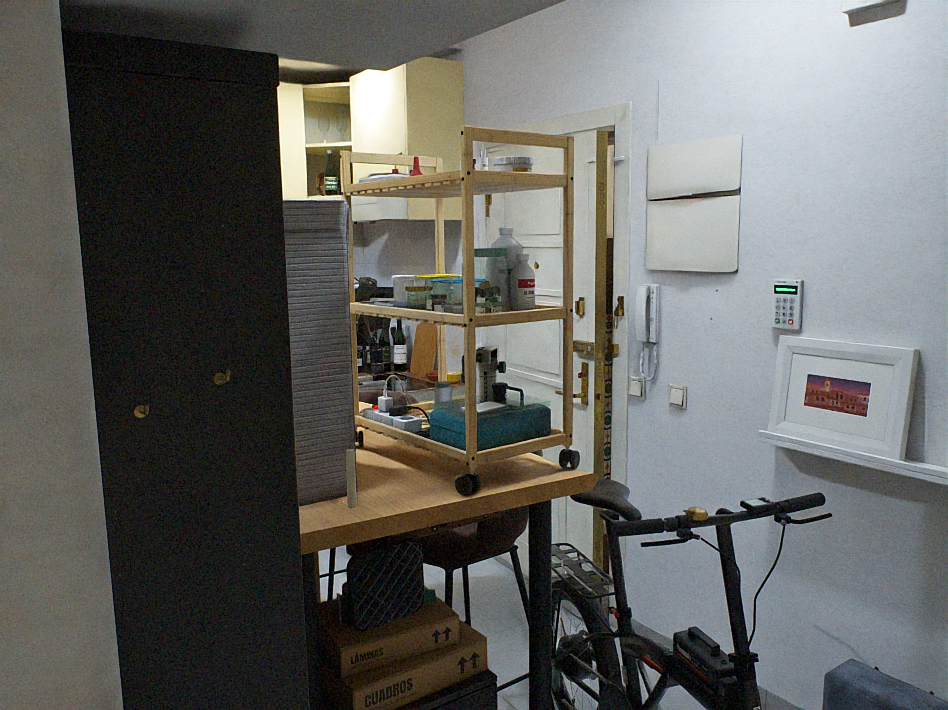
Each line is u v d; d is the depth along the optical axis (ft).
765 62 8.002
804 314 7.923
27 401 0.378
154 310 3.136
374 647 5.888
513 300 6.170
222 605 3.446
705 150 8.632
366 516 5.449
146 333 3.129
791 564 8.339
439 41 3.654
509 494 5.965
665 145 9.124
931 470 6.698
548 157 10.681
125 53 2.965
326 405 5.697
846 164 7.402
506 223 11.808
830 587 7.982
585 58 10.148
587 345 10.082
